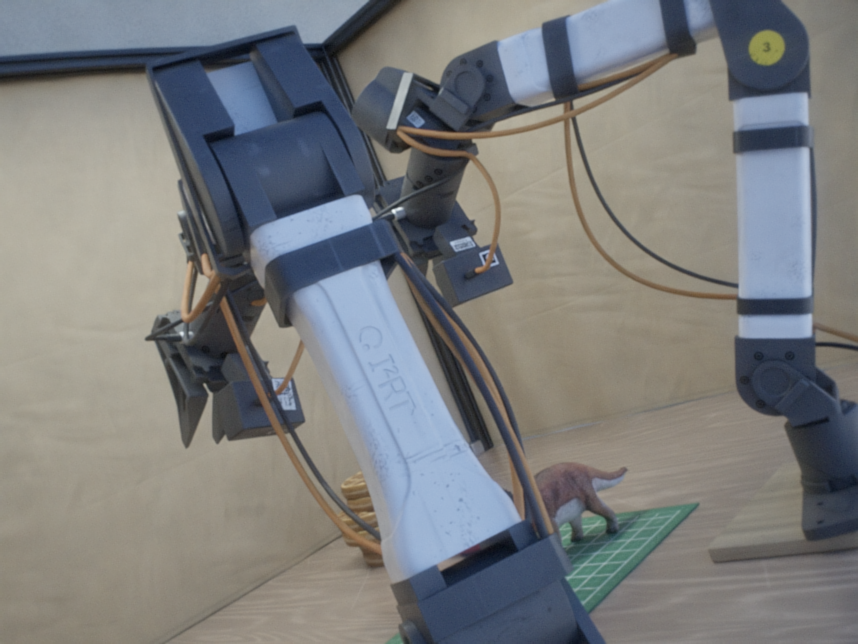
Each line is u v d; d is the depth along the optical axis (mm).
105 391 1222
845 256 1155
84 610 1113
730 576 659
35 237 1211
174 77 470
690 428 1191
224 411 734
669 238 1321
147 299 1304
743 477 886
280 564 1329
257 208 430
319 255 429
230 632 1091
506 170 1493
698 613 618
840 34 1079
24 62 1236
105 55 1329
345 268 430
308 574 1239
